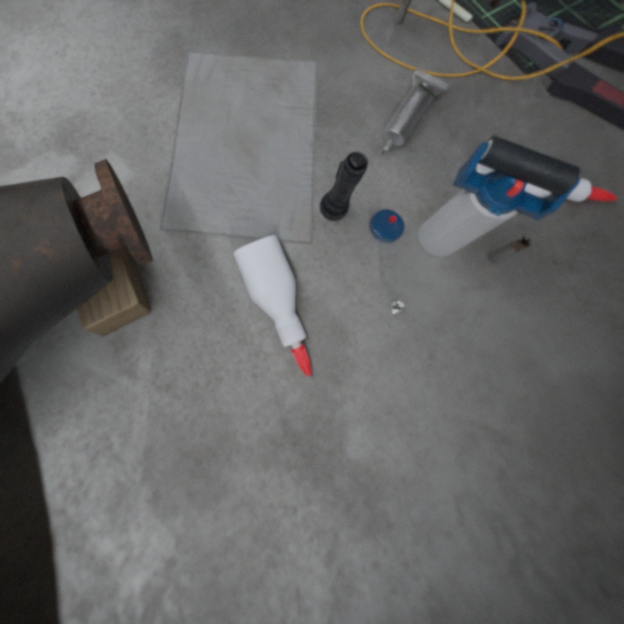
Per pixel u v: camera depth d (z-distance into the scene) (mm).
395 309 551
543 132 655
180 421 515
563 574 479
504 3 740
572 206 613
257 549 475
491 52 708
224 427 513
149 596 465
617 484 505
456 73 693
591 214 609
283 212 607
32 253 383
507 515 490
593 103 653
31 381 531
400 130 620
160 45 713
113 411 519
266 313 541
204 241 593
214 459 502
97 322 484
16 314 384
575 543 487
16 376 533
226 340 547
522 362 541
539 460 507
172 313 559
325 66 699
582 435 517
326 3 745
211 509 486
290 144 646
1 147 644
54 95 677
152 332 551
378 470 499
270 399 524
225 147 644
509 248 539
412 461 503
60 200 405
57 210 399
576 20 725
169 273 577
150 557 473
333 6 743
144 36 719
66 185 441
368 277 576
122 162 636
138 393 526
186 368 536
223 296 567
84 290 416
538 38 675
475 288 572
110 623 460
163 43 714
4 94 677
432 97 651
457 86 685
